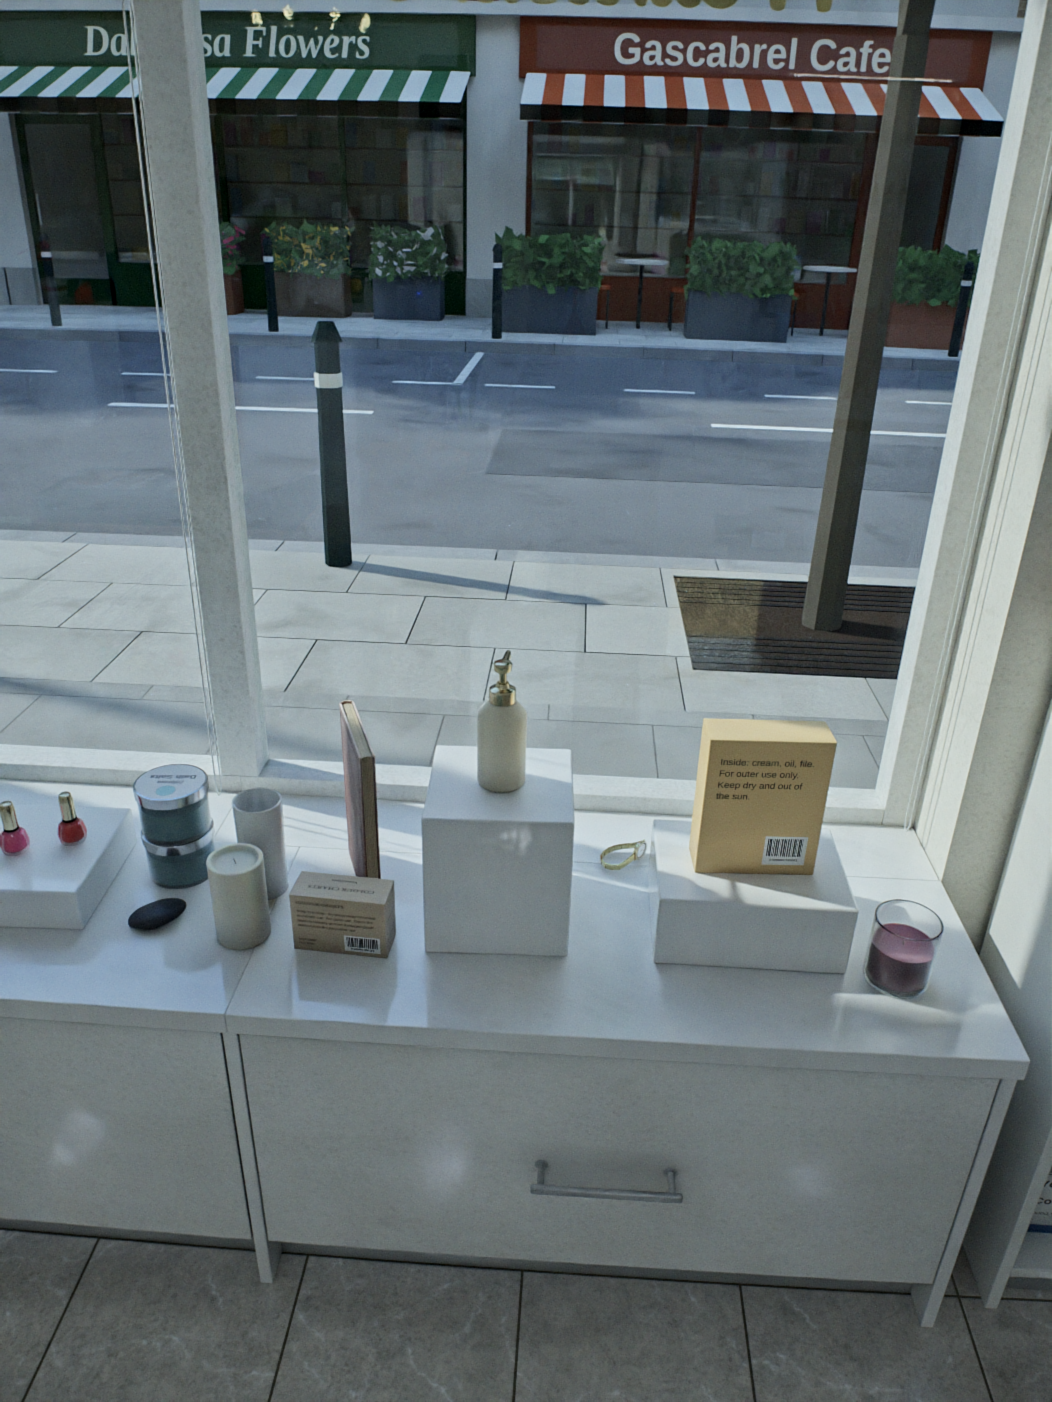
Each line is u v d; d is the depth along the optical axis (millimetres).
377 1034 1171
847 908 1219
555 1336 1341
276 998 1197
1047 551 1226
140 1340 1318
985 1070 1145
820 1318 1371
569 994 1217
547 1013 1188
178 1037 1199
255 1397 1259
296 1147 1271
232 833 1501
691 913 1232
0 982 1205
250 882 1236
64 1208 1351
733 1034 1165
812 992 1230
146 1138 1280
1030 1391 1286
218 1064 1215
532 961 1268
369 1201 1307
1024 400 1239
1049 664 1289
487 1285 1404
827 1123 1202
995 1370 1310
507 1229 1316
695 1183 1259
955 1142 1205
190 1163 1295
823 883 1262
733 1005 1207
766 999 1217
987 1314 1379
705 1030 1169
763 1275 1404
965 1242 1465
